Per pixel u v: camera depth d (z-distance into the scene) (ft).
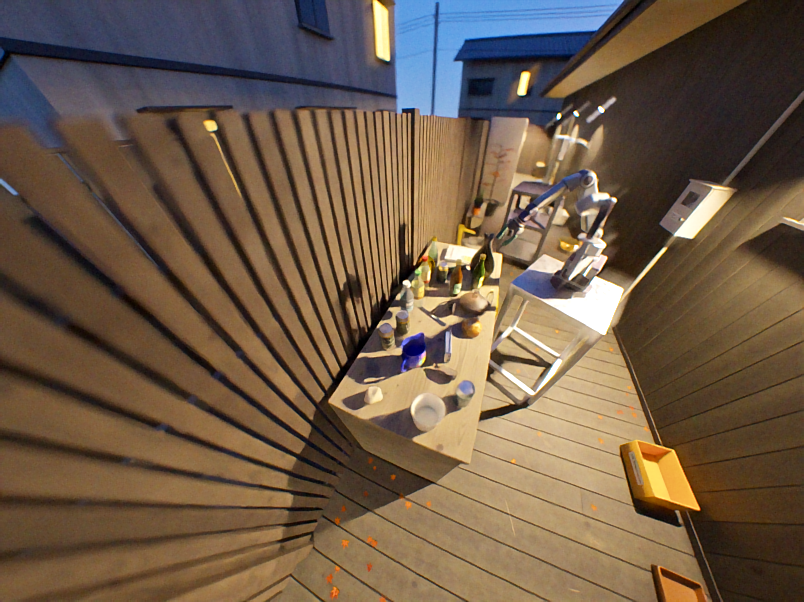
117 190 0.735
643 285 5.917
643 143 7.075
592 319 3.307
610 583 2.823
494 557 3.181
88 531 0.825
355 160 2.127
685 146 5.221
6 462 0.601
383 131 2.458
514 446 4.504
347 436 3.839
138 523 1.013
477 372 2.832
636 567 2.917
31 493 0.660
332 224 2.095
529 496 3.794
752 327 3.114
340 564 3.168
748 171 3.606
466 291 4.086
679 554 2.963
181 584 1.306
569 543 3.227
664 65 6.519
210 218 1.085
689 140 5.116
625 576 2.859
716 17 4.754
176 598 1.219
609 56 8.276
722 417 3.205
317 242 1.970
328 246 2.147
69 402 0.726
